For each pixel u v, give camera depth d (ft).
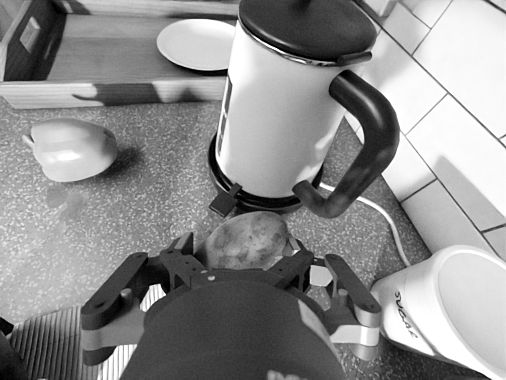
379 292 0.871
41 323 0.751
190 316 0.216
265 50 0.559
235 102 0.733
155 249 0.926
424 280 0.646
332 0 0.650
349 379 0.787
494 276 0.658
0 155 1.052
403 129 1.109
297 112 0.649
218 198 0.934
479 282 0.642
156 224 0.979
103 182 1.048
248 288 0.251
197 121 1.322
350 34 0.564
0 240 0.870
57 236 0.902
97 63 1.431
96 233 0.927
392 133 0.512
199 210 1.039
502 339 0.572
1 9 4.503
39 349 0.718
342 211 0.761
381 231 1.104
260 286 0.259
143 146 1.182
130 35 1.638
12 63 1.170
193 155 1.193
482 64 0.786
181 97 1.358
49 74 1.325
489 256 0.684
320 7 0.605
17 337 0.726
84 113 1.245
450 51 0.870
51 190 0.994
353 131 1.454
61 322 0.758
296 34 0.531
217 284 0.259
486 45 0.769
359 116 0.545
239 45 0.622
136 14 1.766
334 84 0.581
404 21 1.022
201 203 1.058
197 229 0.992
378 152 0.536
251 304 0.226
